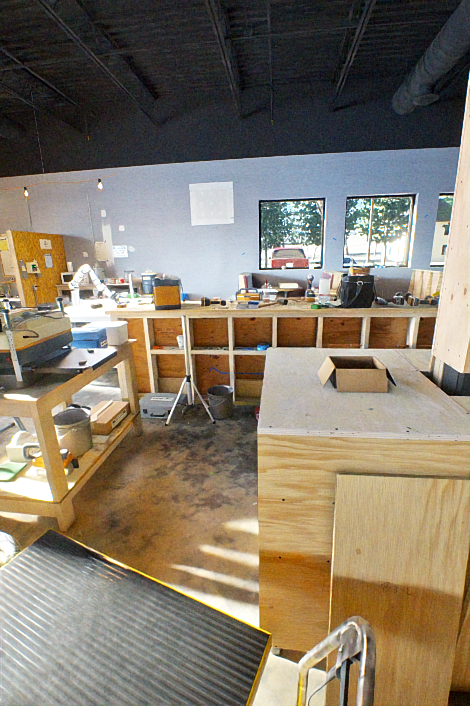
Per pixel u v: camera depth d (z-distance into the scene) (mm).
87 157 6901
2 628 692
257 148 6459
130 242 7323
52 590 776
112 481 2132
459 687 1024
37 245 6693
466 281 972
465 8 3087
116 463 2322
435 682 892
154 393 3183
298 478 884
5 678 604
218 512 1849
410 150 6139
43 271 6884
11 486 1800
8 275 7900
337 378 1061
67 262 7356
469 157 951
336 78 5478
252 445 2502
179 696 577
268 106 6220
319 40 4768
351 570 877
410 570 856
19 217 7468
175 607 734
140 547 1632
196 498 1963
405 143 6116
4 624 700
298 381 1160
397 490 831
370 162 6284
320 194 6562
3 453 2470
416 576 856
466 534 823
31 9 3941
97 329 2233
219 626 693
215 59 5220
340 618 901
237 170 6622
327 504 898
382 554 860
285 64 5382
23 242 6314
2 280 7987
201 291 7451
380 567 865
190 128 6499
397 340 2953
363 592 882
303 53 5085
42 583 794
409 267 6794
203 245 7146
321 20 4393
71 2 3870
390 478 829
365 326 2821
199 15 4212
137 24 4327
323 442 843
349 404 972
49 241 7046
